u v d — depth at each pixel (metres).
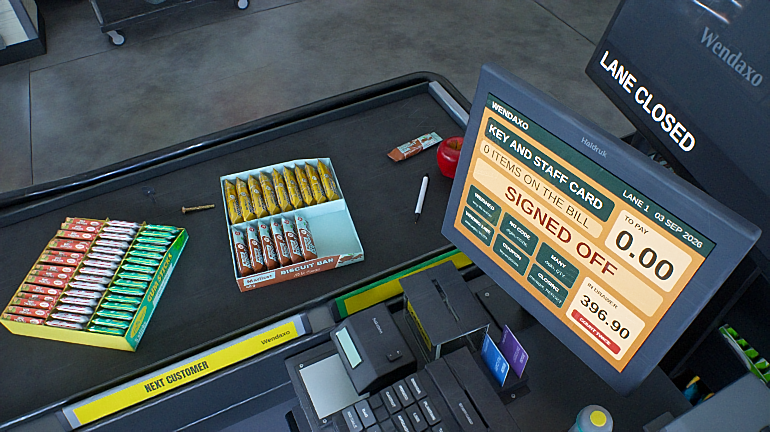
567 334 0.702
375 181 1.147
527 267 0.715
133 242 0.997
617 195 0.564
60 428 0.792
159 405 0.818
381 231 1.056
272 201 1.065
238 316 0.934
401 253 1.020
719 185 0.600
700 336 0.903
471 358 0.745
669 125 0.660
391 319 0.826
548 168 0.626
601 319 0.644
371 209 1.094
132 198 1.125
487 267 0.784
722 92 0.589
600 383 0.764
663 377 0.767
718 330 0.907
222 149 1.200
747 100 0.561
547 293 0.703
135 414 0.806
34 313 0.888
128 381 0.842
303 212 1.063
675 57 0.645
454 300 0.815
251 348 0.861
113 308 0.897
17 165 2.477
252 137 1.215
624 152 0.543
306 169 1.126
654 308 0.578
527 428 0.724
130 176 1.139
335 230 1.057
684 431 0.566
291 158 1.199
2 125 2.683
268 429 1.160
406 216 1.081
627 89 0.722
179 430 0.897
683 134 0.642
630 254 0.578
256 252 0.980
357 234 1.052
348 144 1.227
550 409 0.741
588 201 0.597
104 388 0.827
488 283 0.972
